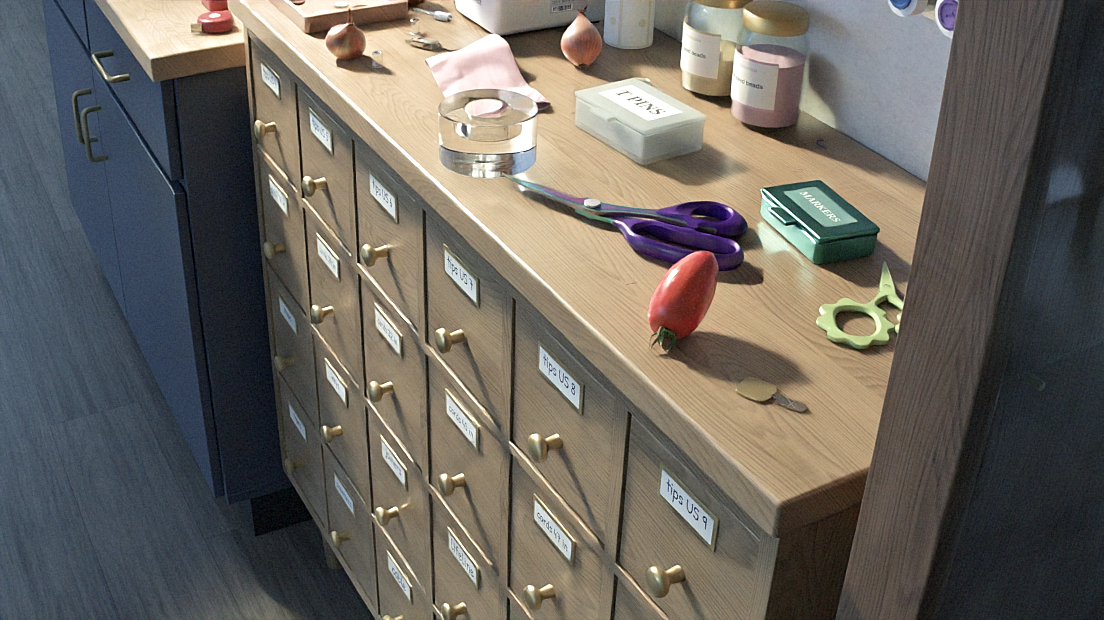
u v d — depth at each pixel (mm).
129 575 2012
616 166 1164
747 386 868
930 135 1152
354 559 1742
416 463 1408
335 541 1718
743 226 1050
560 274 993
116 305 2716
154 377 2312
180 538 2096
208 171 1751
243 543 2095
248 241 1835
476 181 1127
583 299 962
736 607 874
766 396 859
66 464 2245
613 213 1063
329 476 1751
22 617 1913
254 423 1991
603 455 1000
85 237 2971
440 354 1261
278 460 2049
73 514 2131
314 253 1563
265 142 1649
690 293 899
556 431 1066
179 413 2148
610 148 1197
